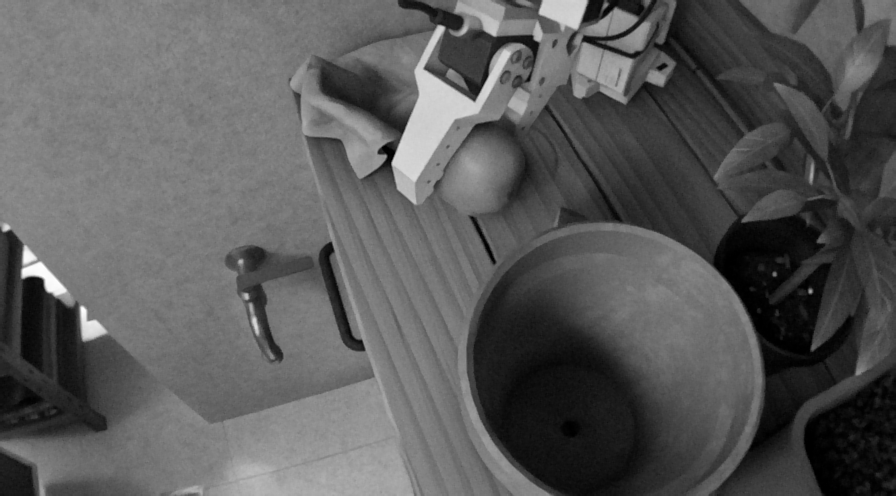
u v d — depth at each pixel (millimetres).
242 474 1120
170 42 458
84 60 431
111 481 1091
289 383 1128
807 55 228
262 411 1196
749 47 455
